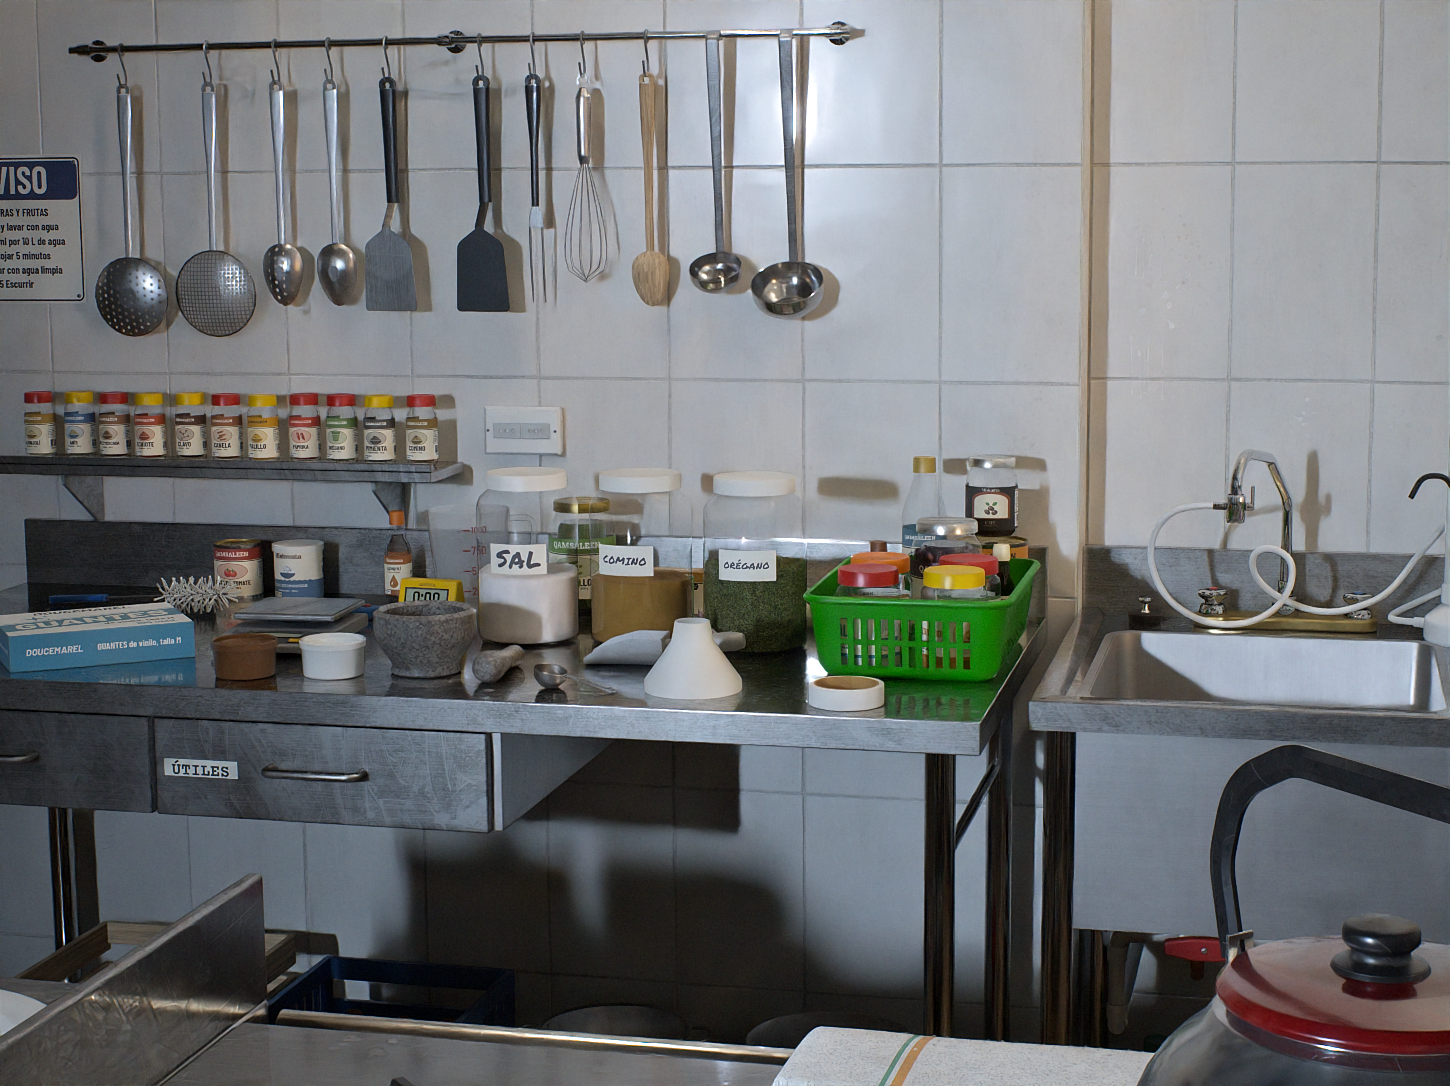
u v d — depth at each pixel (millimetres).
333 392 3738
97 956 3769
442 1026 1870
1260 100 3451
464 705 2974
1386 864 2888
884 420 3544
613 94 3568
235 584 3526
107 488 3852
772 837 3677
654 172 3570
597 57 3565
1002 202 3458
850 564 3125
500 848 3784
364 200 3681
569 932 3777
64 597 3635
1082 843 2971
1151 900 2961
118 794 3120
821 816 3654
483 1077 1727
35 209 3806
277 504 3787
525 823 3768
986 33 3429
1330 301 3469
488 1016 3548
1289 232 3469
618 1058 1763
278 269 3670
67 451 3760
